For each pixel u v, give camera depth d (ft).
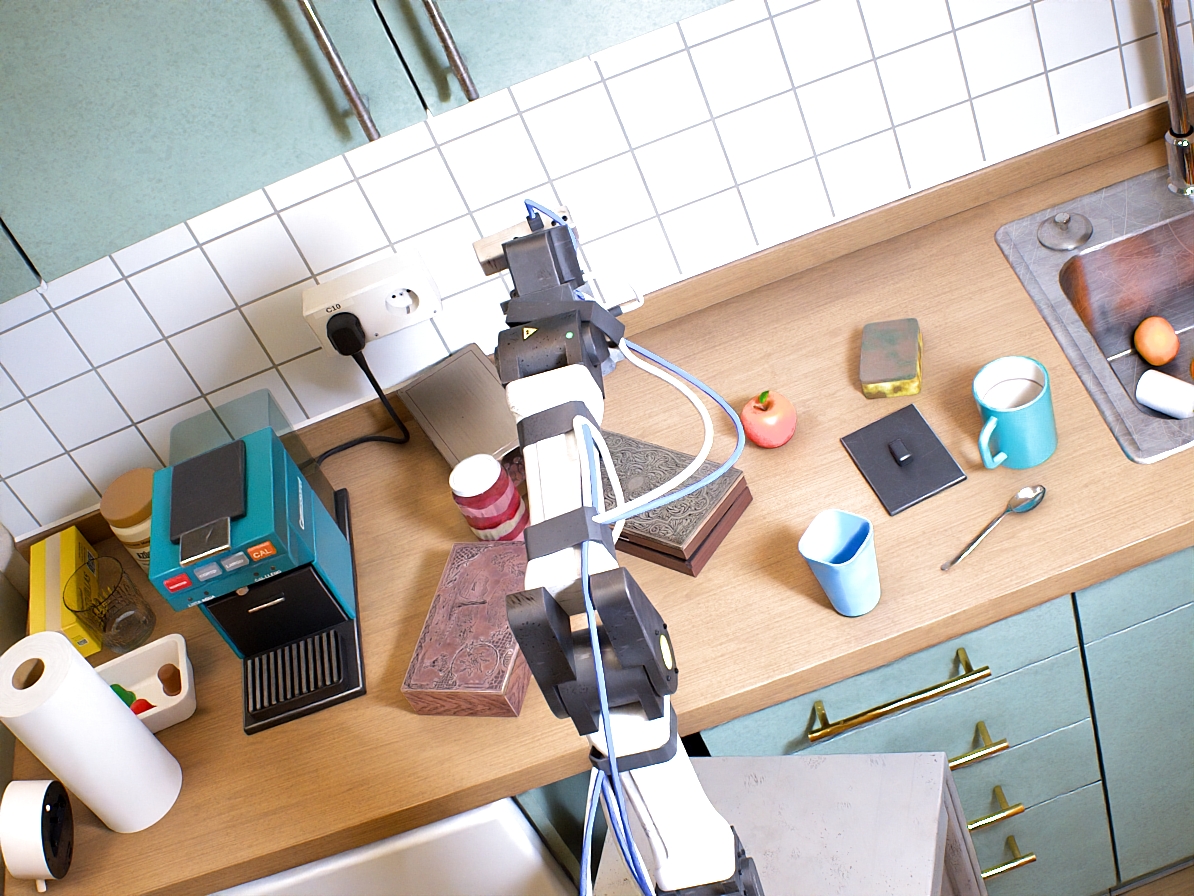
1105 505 5.253
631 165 6.136
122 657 6.127
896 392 5.896
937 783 4.830
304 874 5.550
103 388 6.397
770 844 4.883
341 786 5.525
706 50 5.853
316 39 4.320
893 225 6.491
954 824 4.990
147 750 5.605
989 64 6.080
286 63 4.498
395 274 6.121
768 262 6.513
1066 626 5.534
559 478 3.920
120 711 5.499
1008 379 5.501
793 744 5.701
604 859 5.045
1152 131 6.374
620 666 3.860
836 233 6.472
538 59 4.632
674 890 4.299
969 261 6.286
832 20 5.849
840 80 6.029
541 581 3.802
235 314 6.277
